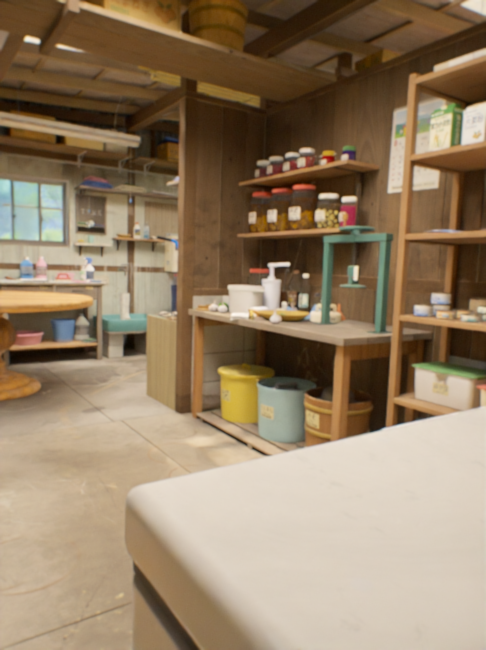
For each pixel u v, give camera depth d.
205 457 2.661
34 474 2.383
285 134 3.338
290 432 2.797
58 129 4.436
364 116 2.765
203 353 3.455
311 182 3.142
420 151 2.472
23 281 4.764
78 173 5.380
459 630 0.236
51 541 1.819
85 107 5.194
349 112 2.857
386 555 0.296
